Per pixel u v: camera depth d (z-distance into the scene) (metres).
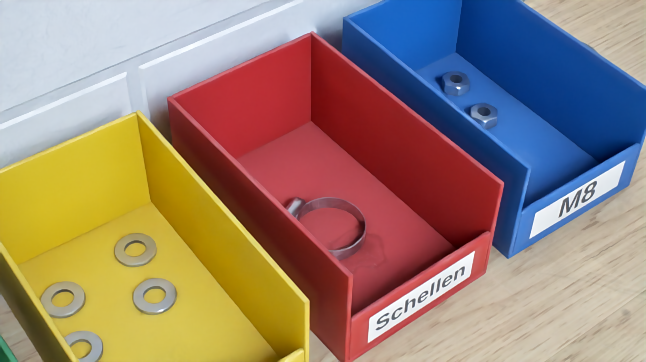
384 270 0.565
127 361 0.518
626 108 0.589
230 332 0.532
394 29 0.649
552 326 0.542
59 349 0.449
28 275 0.558
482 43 0.678
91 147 0.543
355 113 0.602
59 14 0.525
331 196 0.605
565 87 0.626
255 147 0.632
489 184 0.522
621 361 0.527
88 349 0.523
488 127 0.650
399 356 0.527
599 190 0.594
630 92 0.581
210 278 0.559
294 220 0.493
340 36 0.680
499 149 0.536
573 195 0.576
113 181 0.569
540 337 0.537
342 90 0.602
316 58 0.611
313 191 0.608
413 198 0.591
